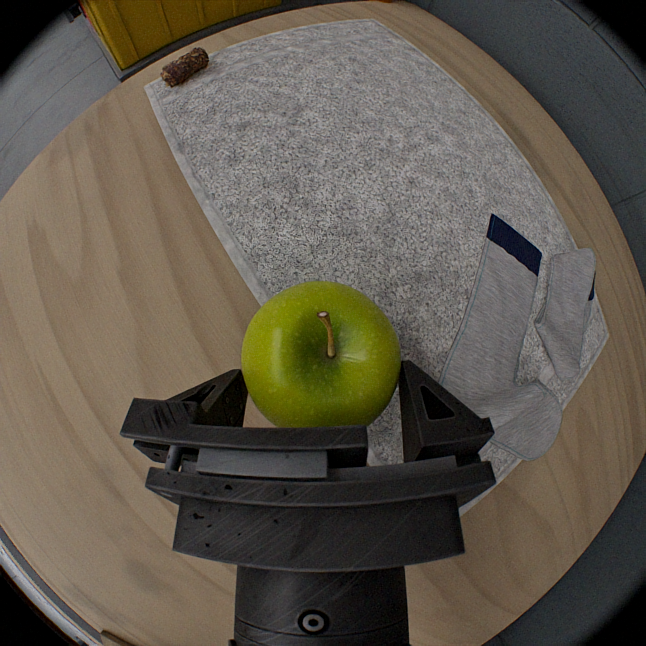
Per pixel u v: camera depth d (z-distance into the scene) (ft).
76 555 0.447
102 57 2.111
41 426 0.484
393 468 0.245
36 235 0.512
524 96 0.786
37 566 0.381
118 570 0.473
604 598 0.458
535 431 0.637
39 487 0.456
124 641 0.401
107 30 0.551
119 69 0.911
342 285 0.416
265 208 0.591
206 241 0.584
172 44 0.963
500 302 0.641
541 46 0.540
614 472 0.731
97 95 2.100
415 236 0.629
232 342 0.579
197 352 0.568
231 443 0.249
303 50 0.641
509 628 0.789
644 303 0.818
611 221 0.802
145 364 0.550
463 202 0.656
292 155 0.607
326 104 0.630
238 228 0.581
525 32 0.536
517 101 0.770
